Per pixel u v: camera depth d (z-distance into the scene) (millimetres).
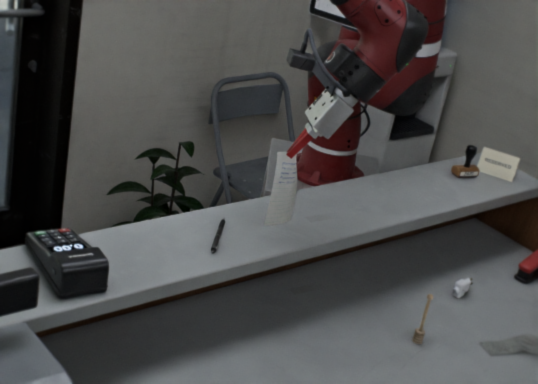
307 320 1793
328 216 1838
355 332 1785
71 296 1411
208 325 1715
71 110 3043
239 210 1790
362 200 1938
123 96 3172
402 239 2189
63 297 1404
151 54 3170
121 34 3053
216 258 1605
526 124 3483
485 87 3603
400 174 2106
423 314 1767
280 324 1762
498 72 3546
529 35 3415
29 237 1501
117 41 3055
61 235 1516
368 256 2080
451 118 3754
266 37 3485
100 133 3178
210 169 3603
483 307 1964
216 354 1637
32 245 1490
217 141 3295
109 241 1591
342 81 1578
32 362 1208
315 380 1621
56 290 1409
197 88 3374
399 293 1953
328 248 1748
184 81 3319
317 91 2213
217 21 3295
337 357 1697
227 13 3309
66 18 2891
